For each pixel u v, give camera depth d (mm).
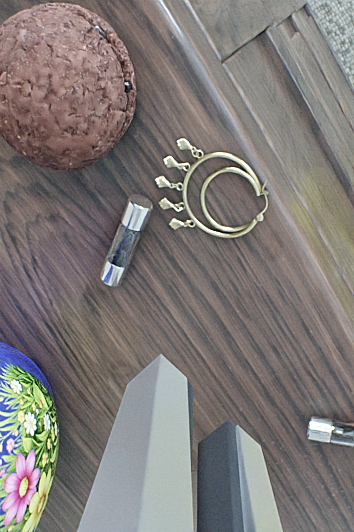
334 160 376
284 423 251
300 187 238
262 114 235
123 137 213
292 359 235
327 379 234
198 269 229
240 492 75
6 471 213
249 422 256
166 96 201
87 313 254
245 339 237
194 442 271
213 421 262
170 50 194
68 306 256
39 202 236
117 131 187
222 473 79
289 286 221
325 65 589
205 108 199
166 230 225
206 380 252
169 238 226
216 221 217
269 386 244
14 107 180
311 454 254
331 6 873
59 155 189
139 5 190
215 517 72
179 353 250
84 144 185
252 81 246
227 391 252
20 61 173
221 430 87
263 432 256
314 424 237
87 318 256
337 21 880
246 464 80
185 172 212
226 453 81
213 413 260
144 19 191
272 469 265
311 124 370
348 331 222
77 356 267
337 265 243
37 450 233
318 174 325
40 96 175
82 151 187
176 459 65
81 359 267
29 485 223
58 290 253
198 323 240
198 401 259
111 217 229
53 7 173
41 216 239
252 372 243
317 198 259
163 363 83
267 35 353
